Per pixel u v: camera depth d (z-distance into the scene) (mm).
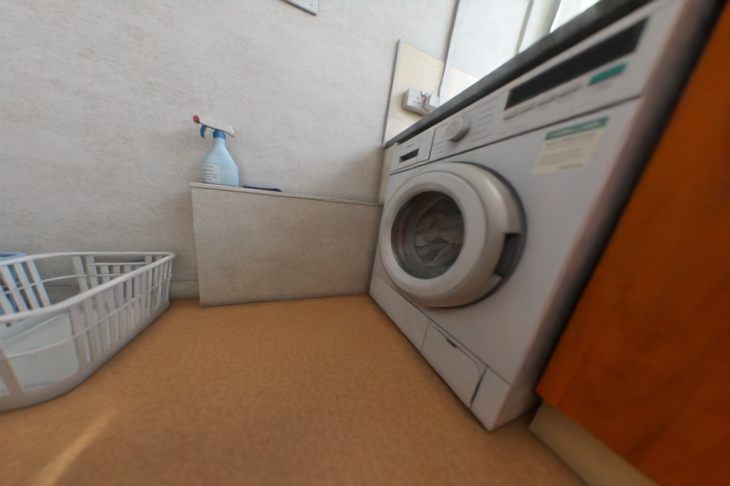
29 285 502
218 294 685
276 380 422
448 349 434
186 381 401
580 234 248
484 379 354
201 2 534
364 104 756
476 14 806
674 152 209
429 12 741
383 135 816
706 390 188
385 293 729
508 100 334
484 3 804
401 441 329
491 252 312
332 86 701
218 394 380
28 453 274
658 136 244
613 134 224
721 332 182
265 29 595
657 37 198
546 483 292
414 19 730
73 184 550
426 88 815
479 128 385
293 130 698
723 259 183
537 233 289
